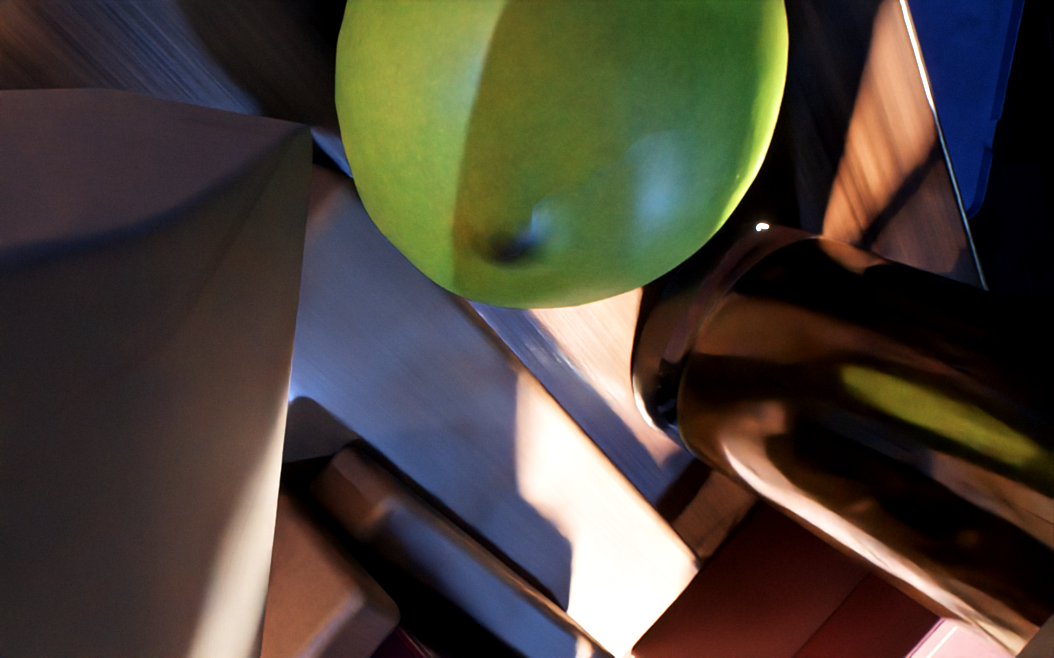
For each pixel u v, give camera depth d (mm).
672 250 138
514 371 202
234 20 159
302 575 161
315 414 184
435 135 128
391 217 144
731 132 127
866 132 242
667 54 119
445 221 137
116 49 153
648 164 125
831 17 218
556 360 232
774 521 298
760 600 291
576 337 231
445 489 210
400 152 133
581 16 116
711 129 125
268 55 165
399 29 126
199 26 157
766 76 127
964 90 1188
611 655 235
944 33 1123
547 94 121
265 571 73
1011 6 1152
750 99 126
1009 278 2045
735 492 294
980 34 1152
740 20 122
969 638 269
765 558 295
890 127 245
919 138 253
